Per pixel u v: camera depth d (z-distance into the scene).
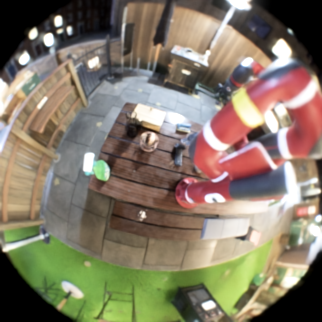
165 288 0.844
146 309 0.530
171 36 1.309
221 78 2.037
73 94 1.122
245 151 0.215
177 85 2.279
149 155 0.706
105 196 1.201
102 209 1.137
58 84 0.712
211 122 0.278
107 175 0.556
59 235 0.798
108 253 0.937
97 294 0.513
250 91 0.136
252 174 0.234
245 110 0.162
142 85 2.011
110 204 1.189
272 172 0.165
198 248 1.195
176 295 0.749
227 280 0.962
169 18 0.731
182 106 2.015
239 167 0.258
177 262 1.067
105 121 1.536
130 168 0.650
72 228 0.919
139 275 0.890
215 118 0.259
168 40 1.420
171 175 0.694
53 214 0.881
